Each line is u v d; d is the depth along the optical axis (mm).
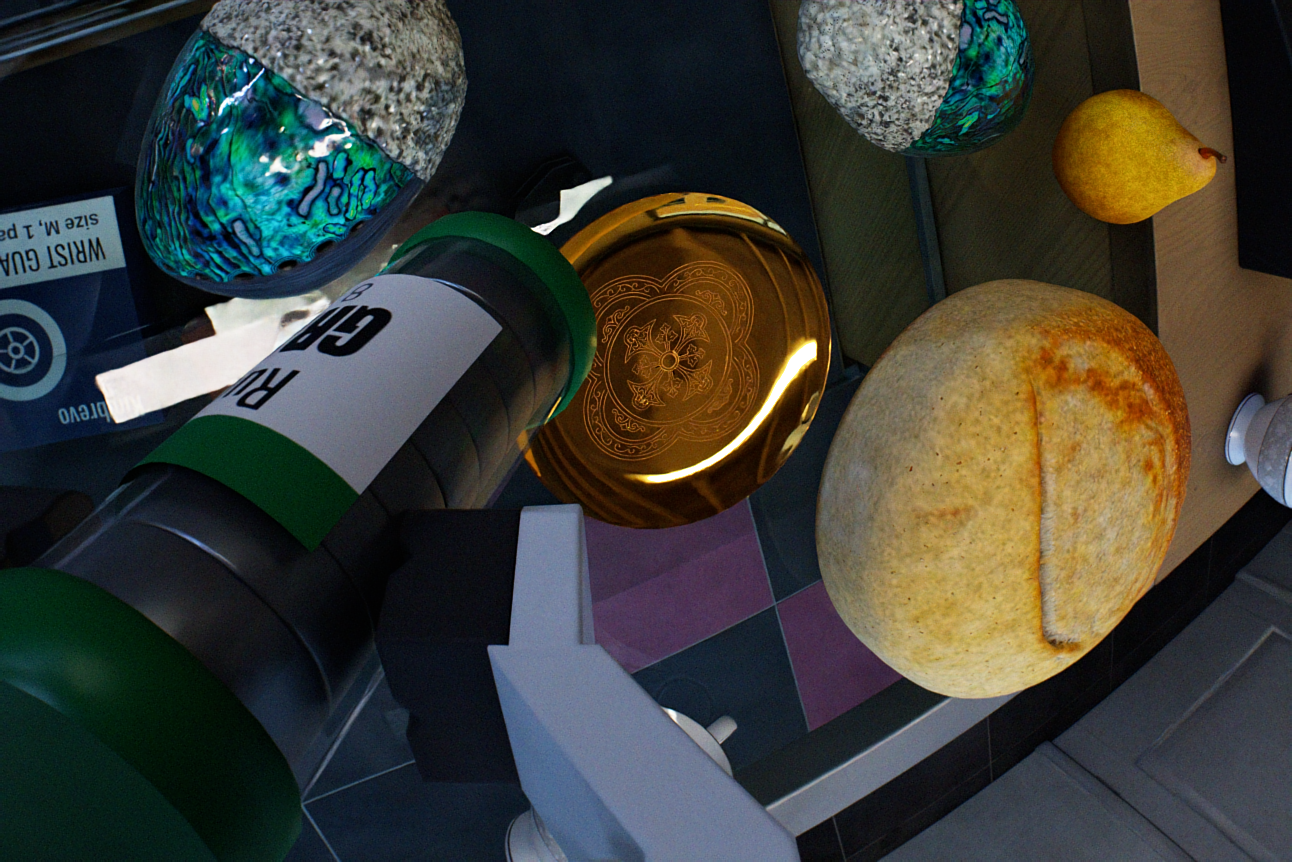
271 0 256
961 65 373
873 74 366
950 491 350
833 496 392
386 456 61
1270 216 530
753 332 384
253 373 65
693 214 358
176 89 256
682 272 365
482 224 95
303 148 257
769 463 387
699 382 376
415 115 276
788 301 386
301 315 297
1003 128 415
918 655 364
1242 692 2044
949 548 347
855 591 376
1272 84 501
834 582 395
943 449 355
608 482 358
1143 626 2248
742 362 384
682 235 361
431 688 51
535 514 64
